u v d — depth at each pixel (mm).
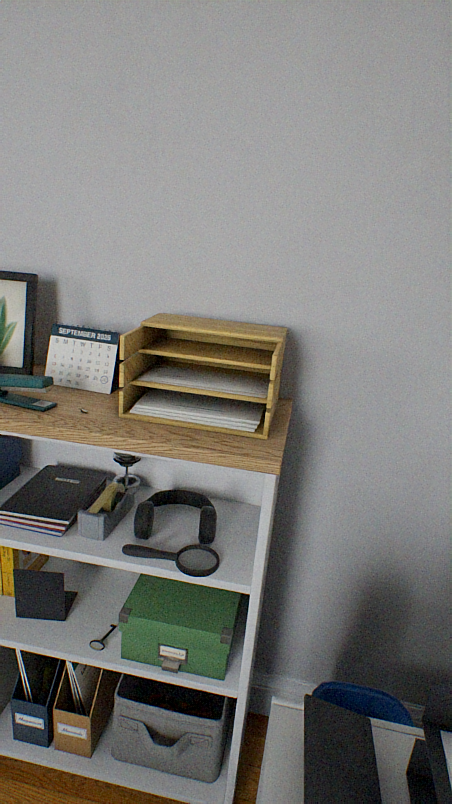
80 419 881
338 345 1057
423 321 1012
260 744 1318
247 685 976
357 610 1253
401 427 1088
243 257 1035
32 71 995
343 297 1025
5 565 1154
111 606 1183
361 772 519
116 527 1048
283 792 544
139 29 939
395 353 1041
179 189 1015
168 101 969
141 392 989
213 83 945
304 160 959
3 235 1111
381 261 991
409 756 595
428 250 970
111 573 1292
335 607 1262
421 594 1207
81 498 1071
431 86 887
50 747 1185
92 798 1161
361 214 971
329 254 1004
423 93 892
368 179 950
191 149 988
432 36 864
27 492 1075
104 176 1033
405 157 928
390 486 1135
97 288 1111
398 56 882
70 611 1157
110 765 1158
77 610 1162
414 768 570
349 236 987
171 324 946
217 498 1196
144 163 1012
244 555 997
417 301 1002
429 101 894
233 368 1062
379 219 968
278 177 976
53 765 1154
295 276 1029
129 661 1041
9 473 1170
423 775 570
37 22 966
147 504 1005
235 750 1036
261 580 894
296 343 1071
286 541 1227
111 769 1150
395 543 1177
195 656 1009
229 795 1081
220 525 1089
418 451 1098
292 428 1133
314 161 957
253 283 1048
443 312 1000
